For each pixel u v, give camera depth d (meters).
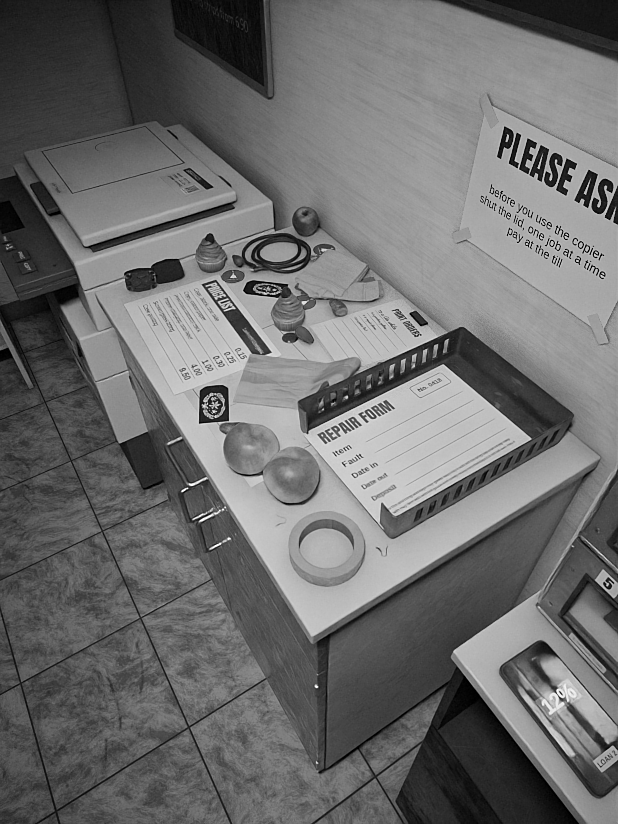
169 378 1.070
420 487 0.887
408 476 0.901
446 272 1.084
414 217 1.100
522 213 0.878
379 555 0.826
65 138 2.285
